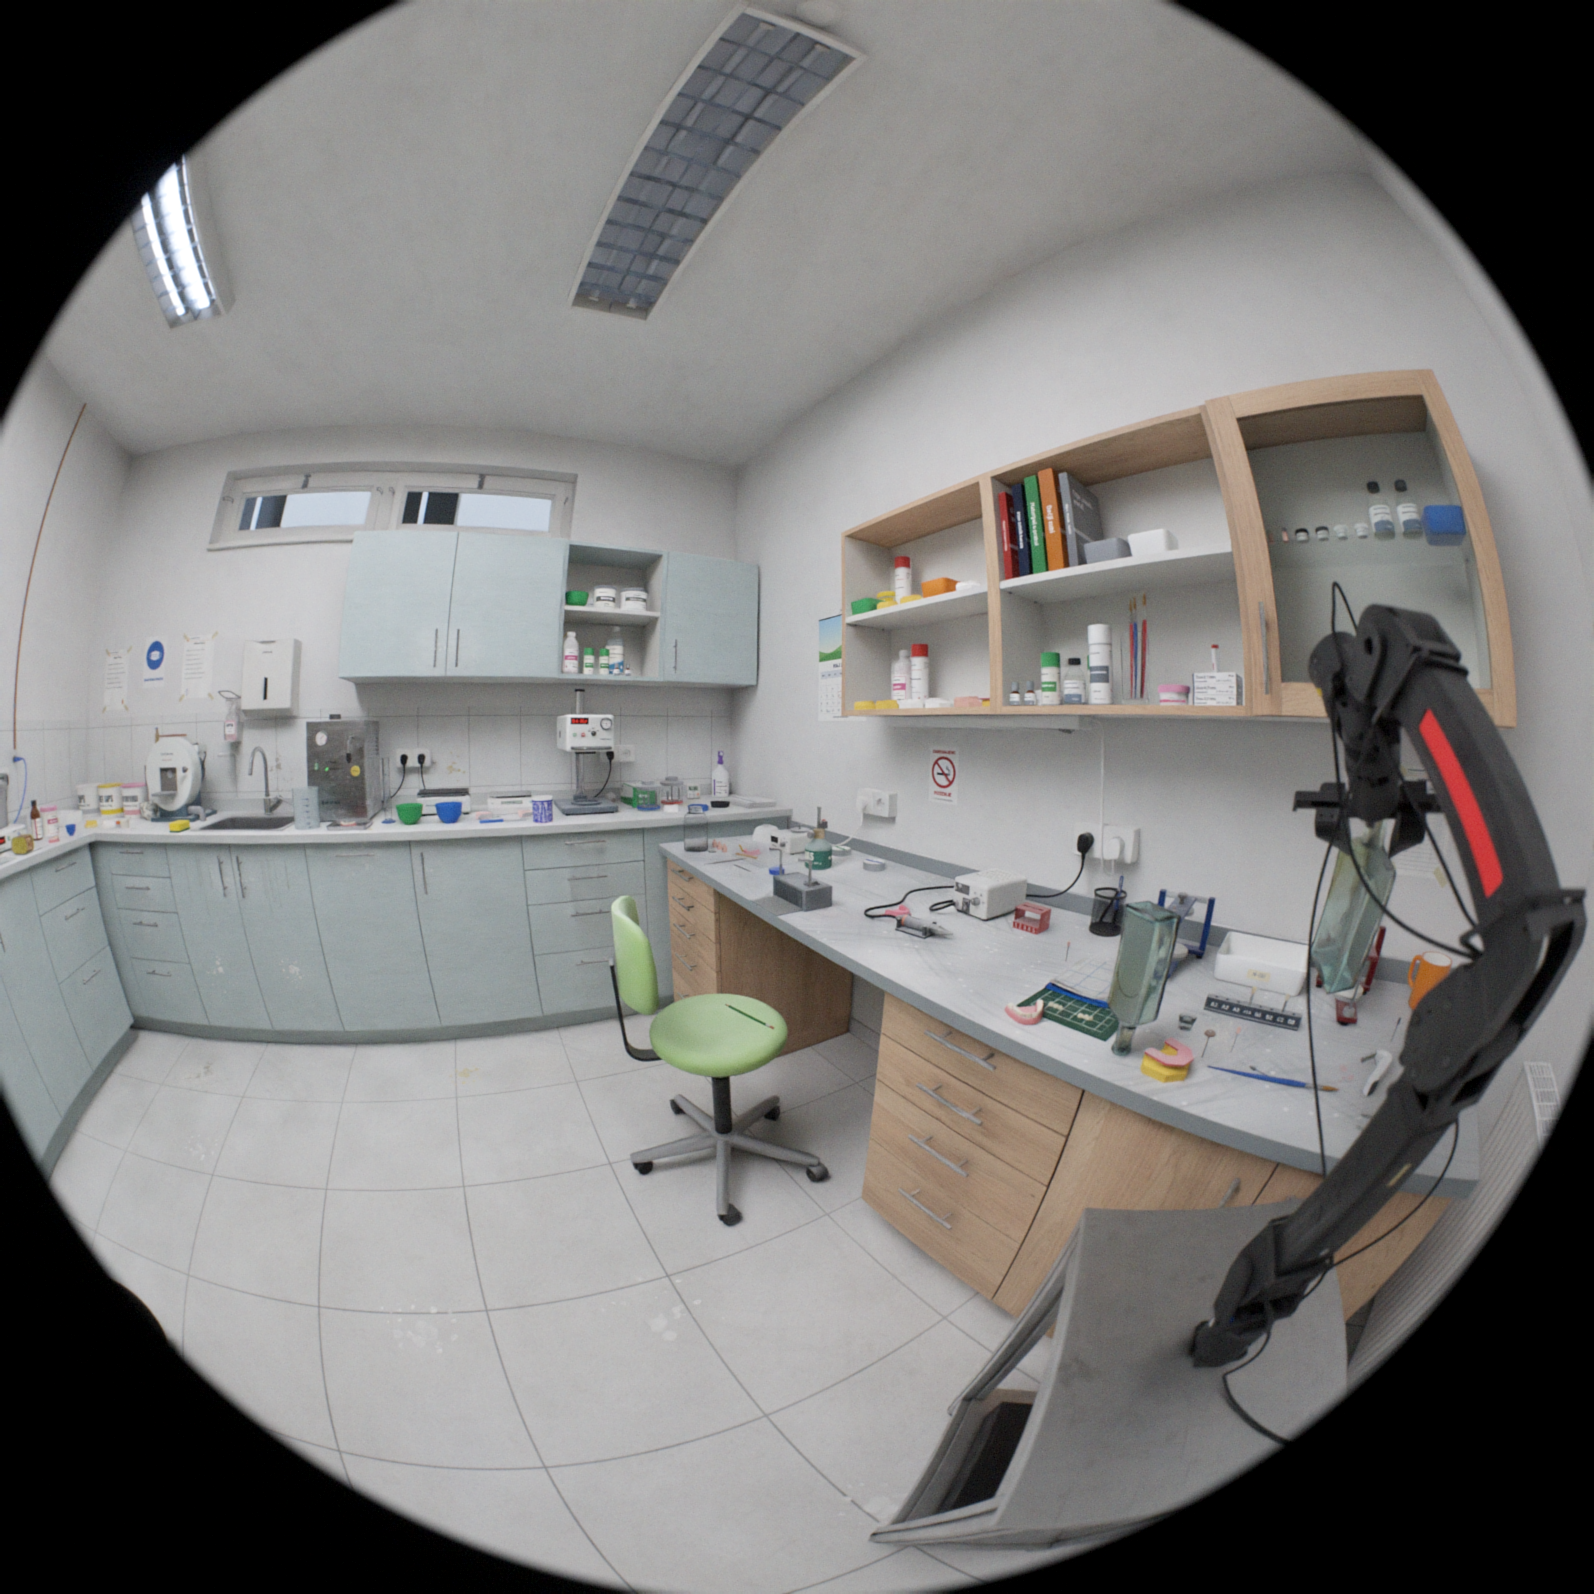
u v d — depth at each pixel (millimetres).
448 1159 1017
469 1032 1693
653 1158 1148
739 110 548
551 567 2012
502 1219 857
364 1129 1001
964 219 908
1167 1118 435
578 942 1890
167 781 1091
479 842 1684
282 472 1507
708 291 1321
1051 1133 606
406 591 1691
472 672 1874
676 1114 1440
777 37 297
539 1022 1855
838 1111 1481
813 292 1336
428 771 2048
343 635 1561
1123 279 820
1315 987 569
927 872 1636
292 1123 866
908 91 456
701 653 2409
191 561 1231
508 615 1935
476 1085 1407
